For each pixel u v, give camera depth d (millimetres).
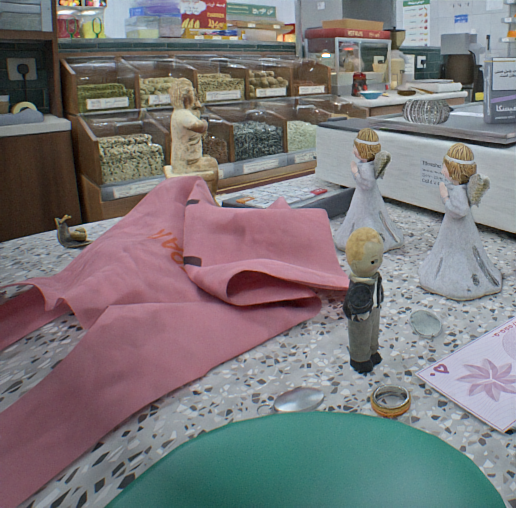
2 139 1314
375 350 288
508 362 283
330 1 2975
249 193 616
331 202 557
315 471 197
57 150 1427
